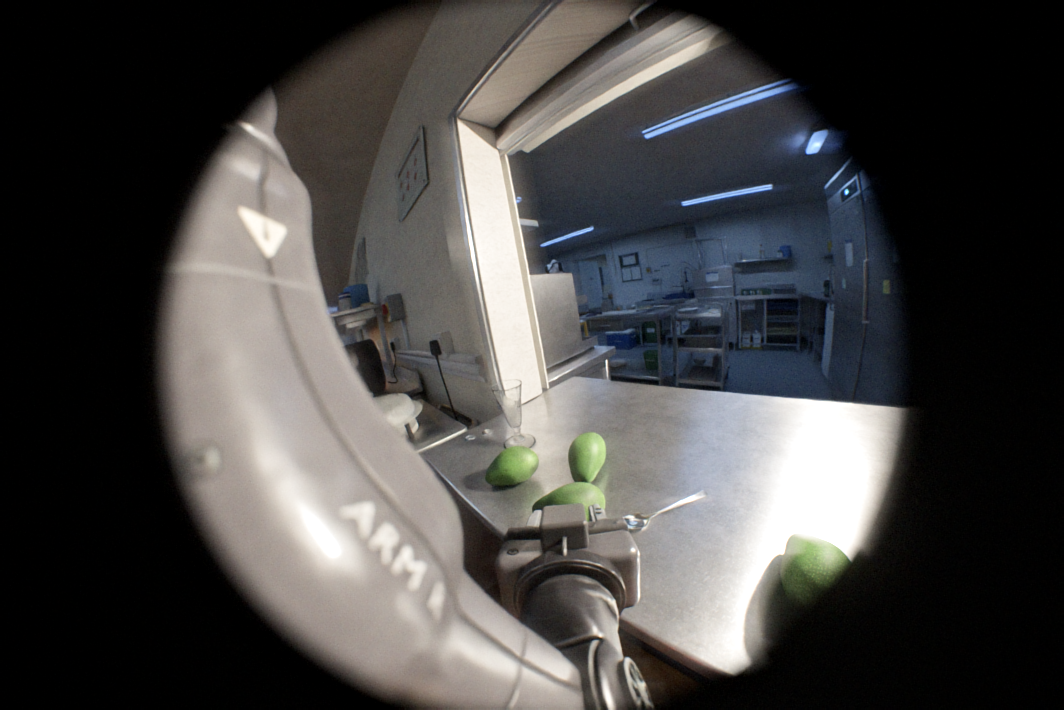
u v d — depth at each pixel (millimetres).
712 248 3552
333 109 619
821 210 1995
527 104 451
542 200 2506
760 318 3254
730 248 3312
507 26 264
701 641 95
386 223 1086
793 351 2561
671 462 321
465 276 616
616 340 4718
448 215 605
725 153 1385
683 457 323
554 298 997
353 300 1427
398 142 777
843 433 215
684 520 216
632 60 260
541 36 251
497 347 600
